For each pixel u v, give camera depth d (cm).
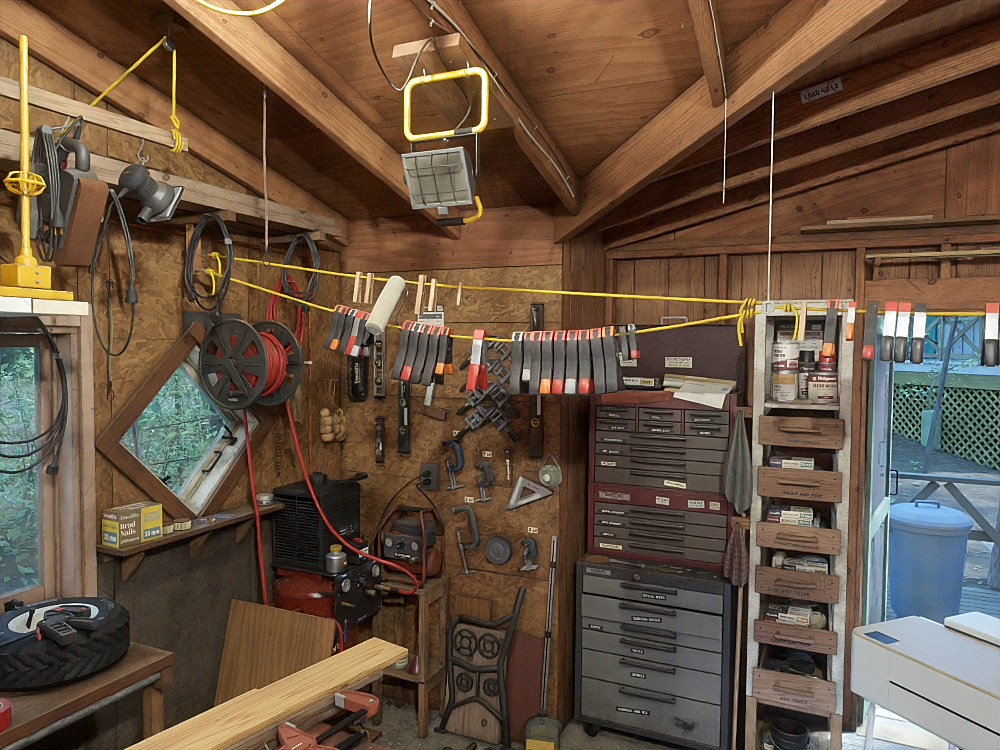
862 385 332.0
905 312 177.6
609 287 381.6
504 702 323.3
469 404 338.8
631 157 255.8
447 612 346.9
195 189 245.7
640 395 324.2
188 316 281.7
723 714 300.5
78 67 233.3
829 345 184.2
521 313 328.3
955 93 267.4
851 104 237.2
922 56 228.2
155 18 217.3
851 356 272.0
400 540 335.8
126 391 258.0
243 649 295.9
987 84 263.1
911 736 334.1
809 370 302.1
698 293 370.7
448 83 206.2
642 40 204.6
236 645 297.7
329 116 248.6
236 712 169.8
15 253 221.4
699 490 315.3
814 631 279.2
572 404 337.1
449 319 344.4
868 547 338.5
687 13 191.8
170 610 278.1
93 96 243.5
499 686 324.9
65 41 229.2
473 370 221.1
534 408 324.7
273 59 222.9
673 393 318.5
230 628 300.8
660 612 305.1
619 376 211.3
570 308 330.9
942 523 432.5
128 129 206.1
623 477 329.7
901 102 275.0
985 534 535.2
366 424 367.3
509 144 272.2
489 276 334.5
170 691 279.1
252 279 313.5
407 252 353.1
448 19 188.0
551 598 320.6
